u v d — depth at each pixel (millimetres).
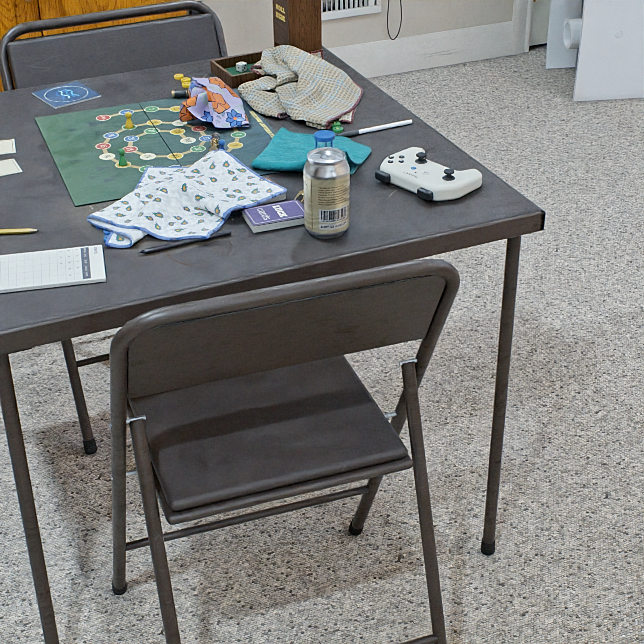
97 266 1678
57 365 2756
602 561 2192
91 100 2226
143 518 2305
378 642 2032
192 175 1908
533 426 2541
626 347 2795
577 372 2710
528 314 2924
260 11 4039
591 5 3910
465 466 2429
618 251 3190
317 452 1737
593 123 3930
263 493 1692
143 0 3459
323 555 2213
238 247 1733
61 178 1938
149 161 1984
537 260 3152
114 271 1677
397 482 2389
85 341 2841
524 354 2775
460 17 4349
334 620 2076
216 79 2145
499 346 1973
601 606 2097
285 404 1839
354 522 2223
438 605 1822
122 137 2070
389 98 2219
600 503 2329
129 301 1611
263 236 1761
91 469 2433
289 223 1783
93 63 2406
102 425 2559
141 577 2170
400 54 4311
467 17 4361
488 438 2507
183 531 2013
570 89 4190
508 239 1867
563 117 3976
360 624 2067
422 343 1715
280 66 2270
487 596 2120
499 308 2949
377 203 1850
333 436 1769
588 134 3854
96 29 2427
